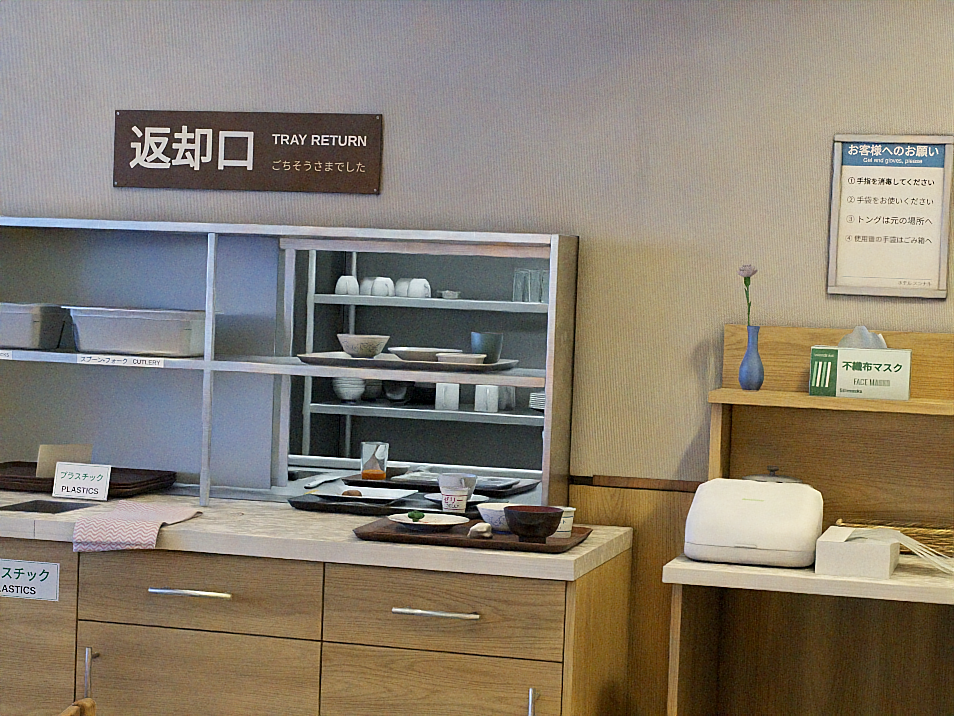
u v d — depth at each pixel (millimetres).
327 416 7161
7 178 4659
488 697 3847
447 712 3869
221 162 4512
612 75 4282
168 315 4412
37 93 4633
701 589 3974
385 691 3901
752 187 4211
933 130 4111
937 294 4107
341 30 4437
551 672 3813
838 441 4154
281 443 4713
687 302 4253
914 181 4120
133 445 4795
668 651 4284
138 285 4780
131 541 3970
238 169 4502
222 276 4724
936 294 4108
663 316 4267
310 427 6823
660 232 4264
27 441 4867
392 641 3894
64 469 4431
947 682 4118
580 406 4320
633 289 4282
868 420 4137
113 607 4046
